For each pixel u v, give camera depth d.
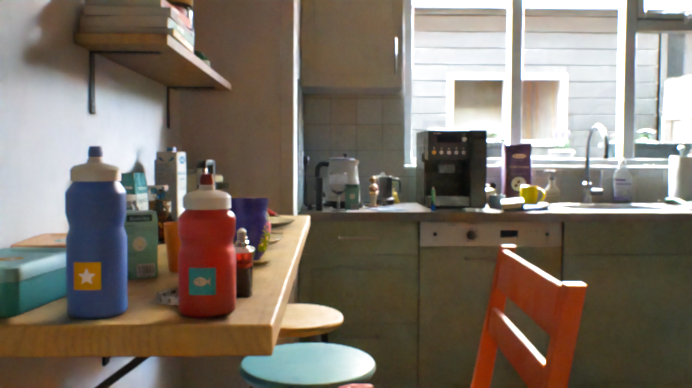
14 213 1.111
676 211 2.687
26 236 1.155
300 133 2.749
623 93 3.352
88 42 1.365
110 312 0.796
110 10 1.377
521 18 3.318
